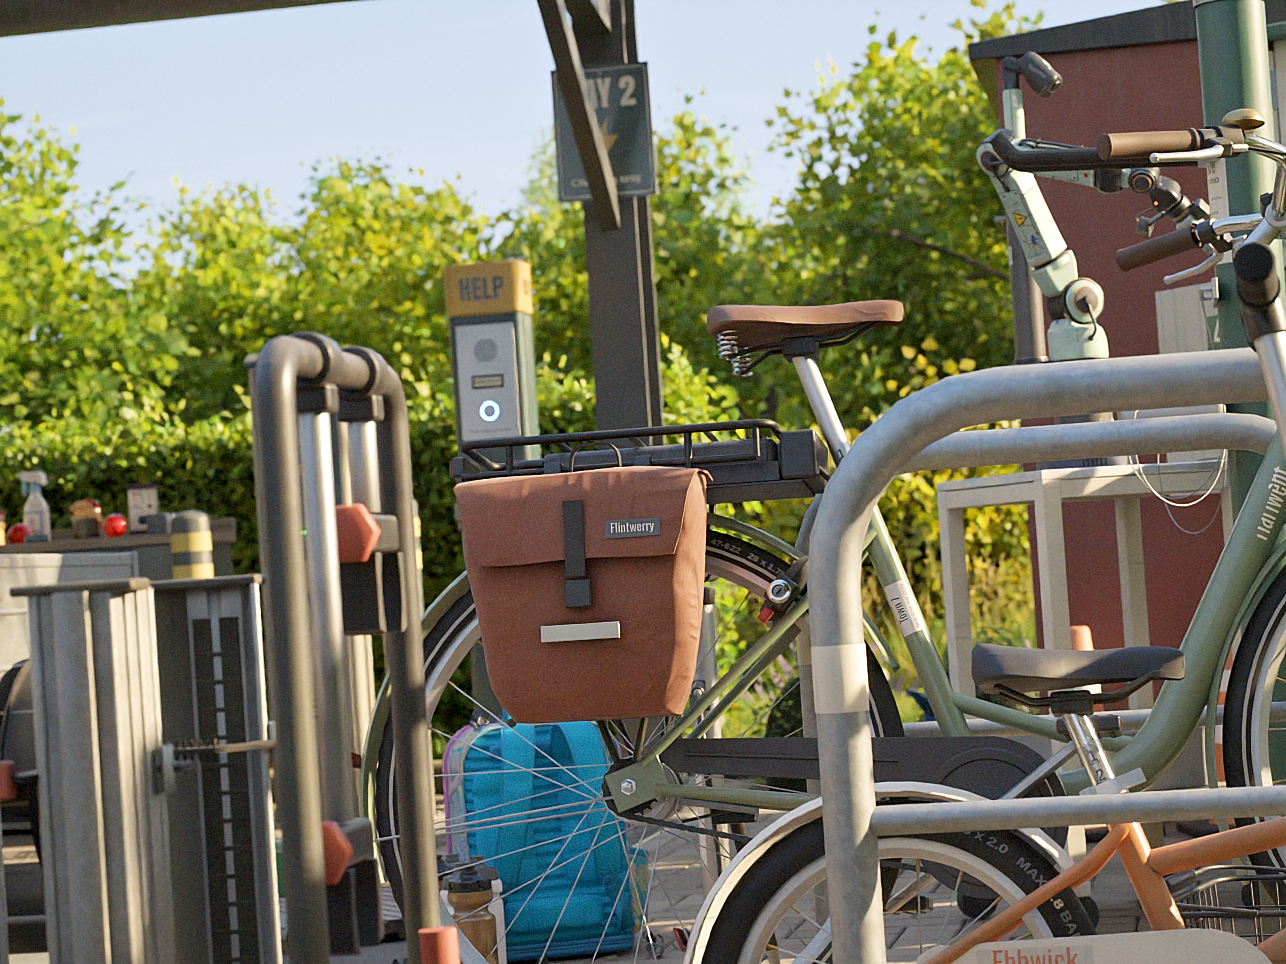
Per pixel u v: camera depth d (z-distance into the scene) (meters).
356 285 22.527
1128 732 5.110
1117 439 4.068
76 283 20.878
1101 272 6.963
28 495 10.383
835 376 19.405
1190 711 3.895
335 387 2.182
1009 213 5.224
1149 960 2.889
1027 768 3.883
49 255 20.421
